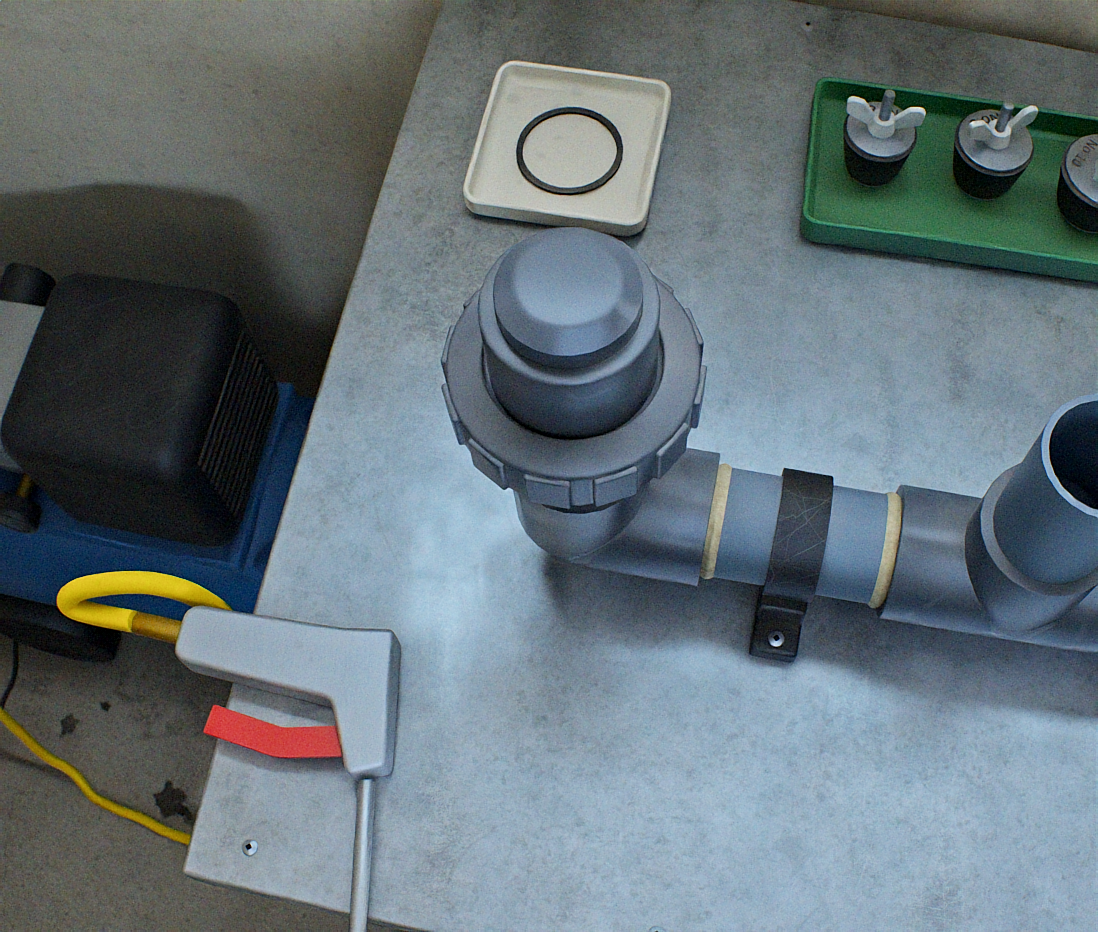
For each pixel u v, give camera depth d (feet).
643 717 2.069
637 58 2.566
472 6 2.637
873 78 2.528
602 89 2.520
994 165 2.283
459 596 2.158
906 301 2.333
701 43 2.575
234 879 1.994
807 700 2.068
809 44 2.565
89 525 3.881
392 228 2.436
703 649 2.107
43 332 3.462
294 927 4.472
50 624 4.443
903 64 2.539
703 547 1.925
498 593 2.158
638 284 1.478
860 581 1.924
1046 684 2.058
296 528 2.215
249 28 3.118
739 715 2.064
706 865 1.976
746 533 1.929
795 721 2.056
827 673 2.083
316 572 2.184
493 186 2.450
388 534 2.205
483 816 2.020
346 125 3.417
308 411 3.989
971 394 2.258
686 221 2.415
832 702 2.065
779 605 2.028
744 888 1.960
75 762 4.723
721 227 2.407
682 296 2.354
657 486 1.933
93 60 3.344
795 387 2.277
